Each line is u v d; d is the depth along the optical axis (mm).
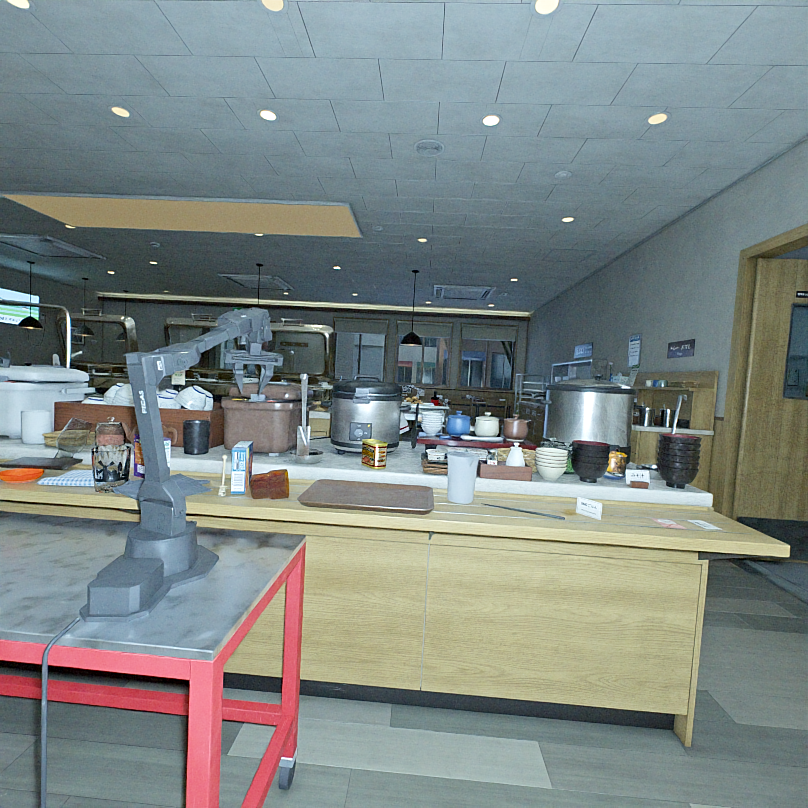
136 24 1870
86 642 644
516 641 1328
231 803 1067
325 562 1348
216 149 2896
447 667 1344
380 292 7413
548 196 3333
